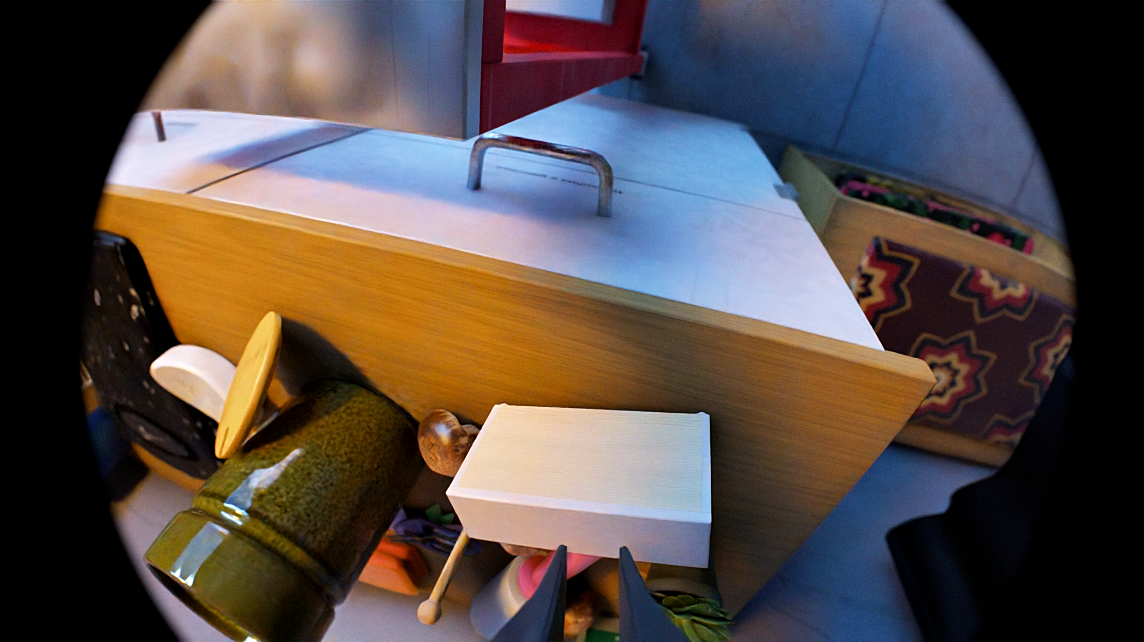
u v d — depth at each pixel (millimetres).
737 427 233
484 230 248
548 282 212
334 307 251
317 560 205
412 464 282
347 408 258
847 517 642
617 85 895
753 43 793
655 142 522
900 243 576
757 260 268
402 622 452
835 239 596
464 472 217
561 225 269
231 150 321
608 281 219
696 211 328
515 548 292
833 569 568
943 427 713
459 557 240
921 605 435
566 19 663
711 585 265
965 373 652
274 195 254
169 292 283
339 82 181
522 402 260
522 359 240
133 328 293
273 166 297
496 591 342
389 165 322
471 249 227
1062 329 560
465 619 466
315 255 231
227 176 275
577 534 201
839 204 569
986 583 353
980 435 704
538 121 531
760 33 780
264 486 207
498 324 230
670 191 361
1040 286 547
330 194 264
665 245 266
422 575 422
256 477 209
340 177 290
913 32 704
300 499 211
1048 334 573
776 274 255
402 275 226
